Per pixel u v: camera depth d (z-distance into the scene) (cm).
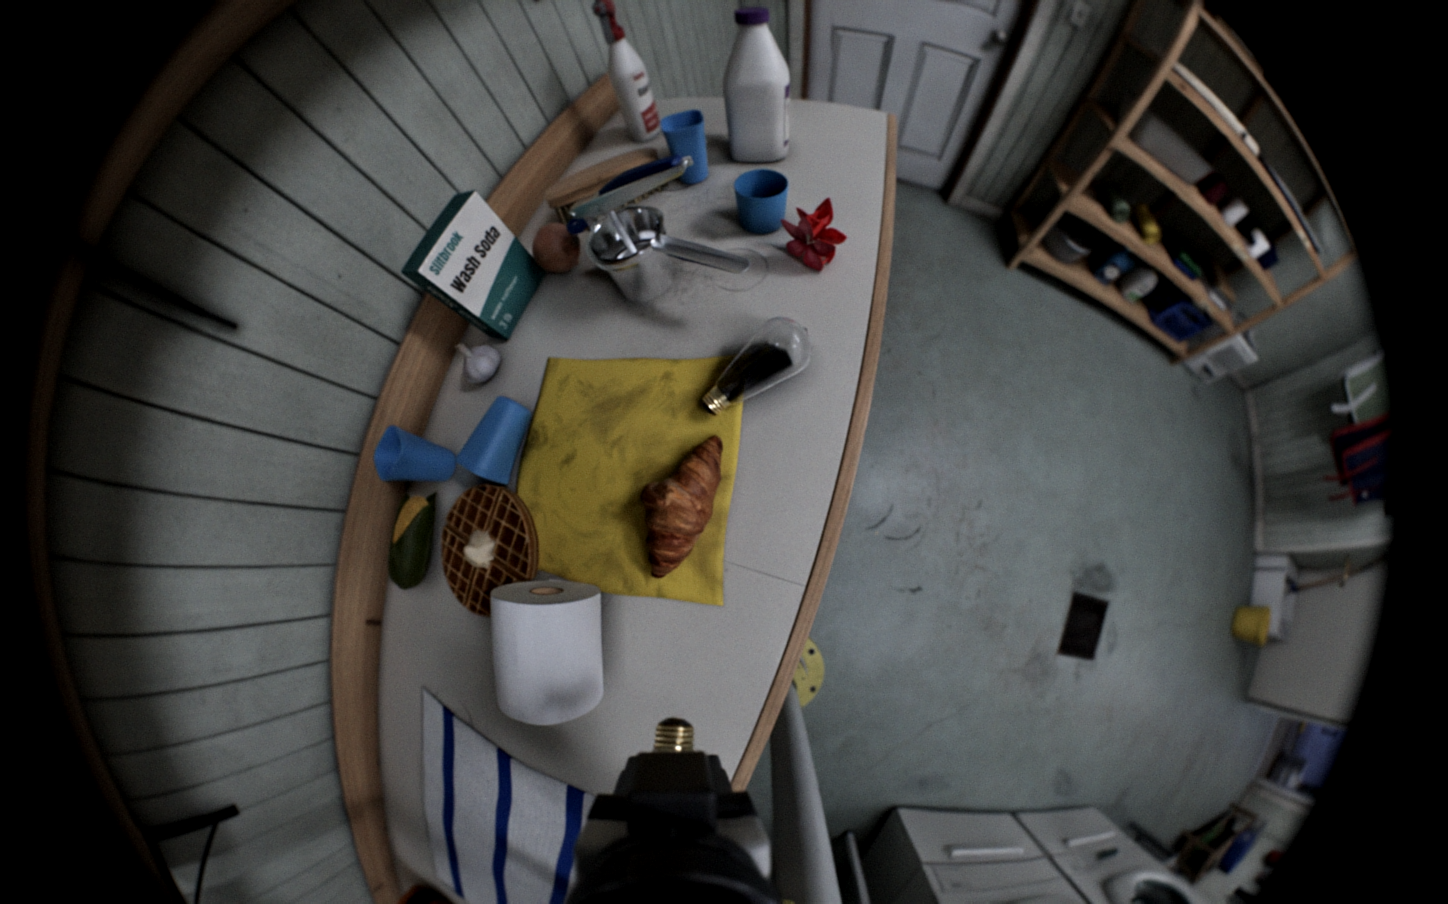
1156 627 75.3
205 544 13.2
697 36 57.2
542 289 41.8
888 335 121.9
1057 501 98.9
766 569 31.0
